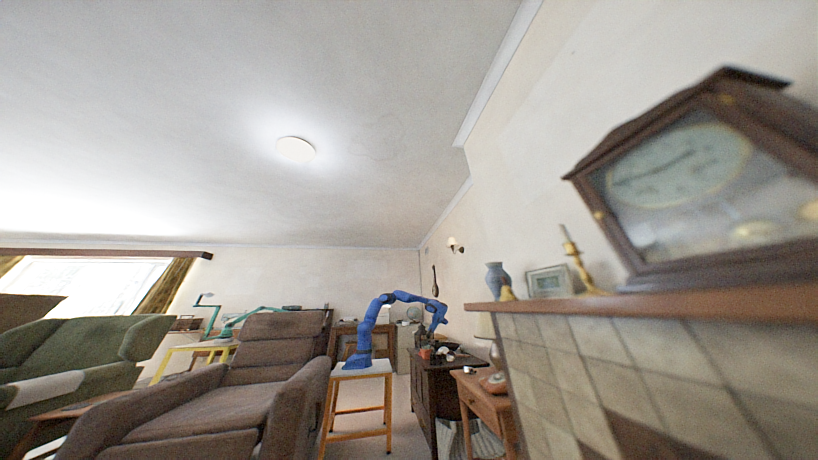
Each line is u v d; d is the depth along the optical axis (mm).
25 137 1392
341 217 2760
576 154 626
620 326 375
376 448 1262
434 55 1010
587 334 431
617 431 369
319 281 3623
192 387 1180
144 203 2260
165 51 961
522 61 907
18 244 3127
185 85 1107
